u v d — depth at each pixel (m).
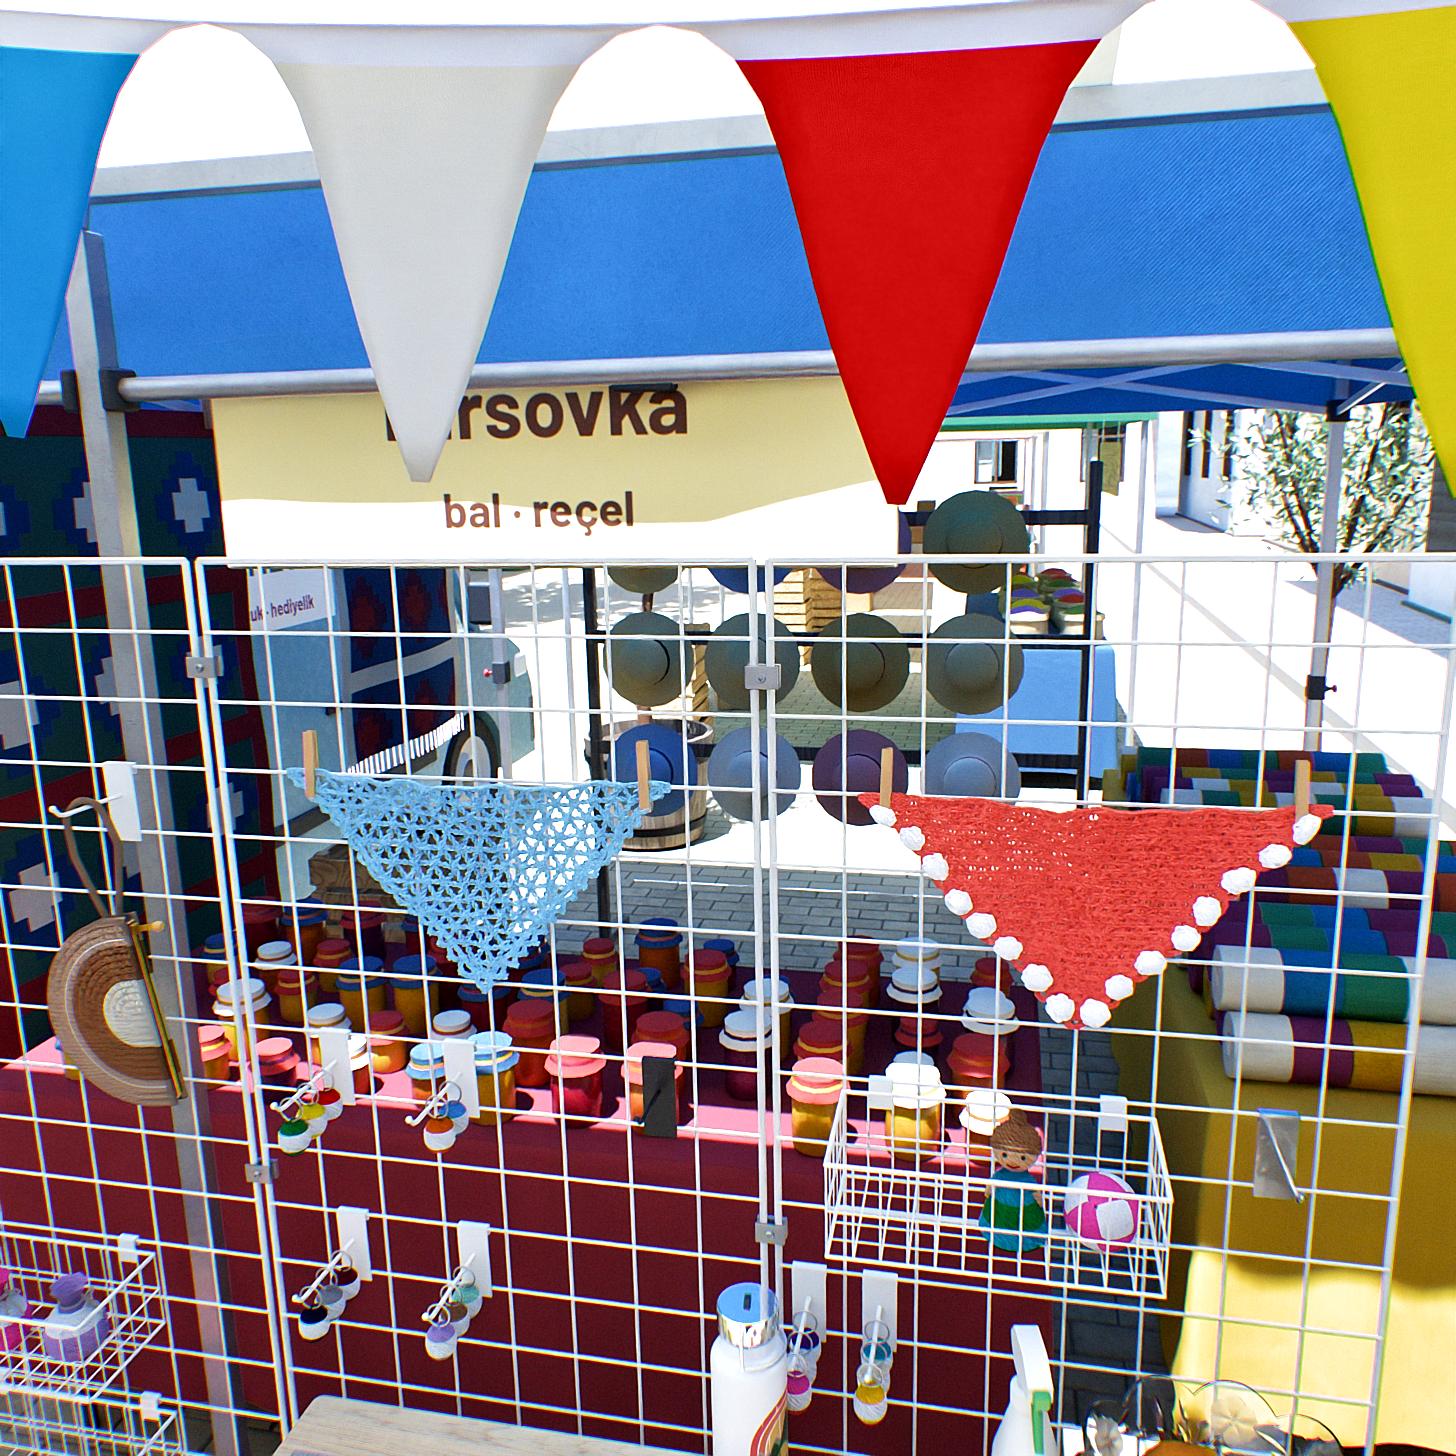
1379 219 0.520
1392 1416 1.997
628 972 2.240
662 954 2.436
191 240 1.516
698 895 5.133
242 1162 2.035
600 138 1.165
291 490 1.616
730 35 0.560
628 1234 1.902
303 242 1.485
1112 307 1.305
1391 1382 1.985
